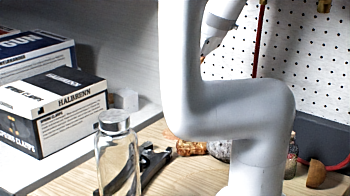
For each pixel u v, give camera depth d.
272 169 0.591
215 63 1.005
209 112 0.529
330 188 0.857
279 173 0.604
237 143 0.602
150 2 1.041
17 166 0.885
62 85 0.950
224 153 0.880
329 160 0.904
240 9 0.708
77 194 0.813
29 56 1.014
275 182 0.607
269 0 0.870
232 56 0.971
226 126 0.540
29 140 0.893
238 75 0.983
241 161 0.593
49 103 0.879
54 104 0.890
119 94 1.081
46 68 1.063
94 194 0.789
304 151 0.930
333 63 0.848
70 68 1.038
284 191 0.843
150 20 1.063
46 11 1.267
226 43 0.966
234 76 0.990
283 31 0.879
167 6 0.457
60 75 0.998
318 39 0.845
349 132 0.854
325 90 0.879
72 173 0.871
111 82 1.234
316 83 0.884
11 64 0.982
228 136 0.555
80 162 0.934
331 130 0.874
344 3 0.791
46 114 0.881
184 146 0.932
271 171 0.592
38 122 0.871
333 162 0.901
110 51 1.185
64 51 1.092
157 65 1.109
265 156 0.578
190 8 0.448
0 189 0.828
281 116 0.555
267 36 0.904
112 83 1.233
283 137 0.571
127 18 1.102
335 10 0.805
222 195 0.689
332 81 0.863
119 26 1.129
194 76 0.497
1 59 0.961
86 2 1.161
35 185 0.850
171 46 0.476
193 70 0.492
